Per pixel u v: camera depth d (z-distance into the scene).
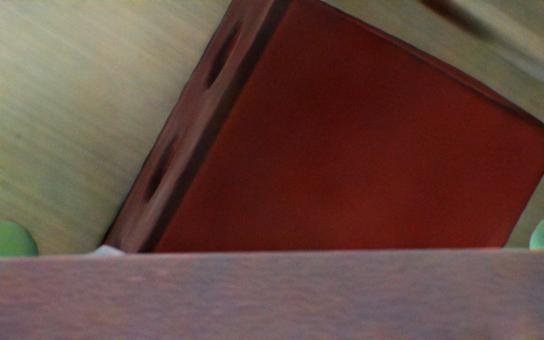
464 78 0.207
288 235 0.182
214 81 0.195
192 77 0.225
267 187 0.180
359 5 0.229
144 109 0.229
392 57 0.178
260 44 0.176
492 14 0.231
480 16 0.230
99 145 0.229
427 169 0.182
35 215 0.231
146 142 0.230
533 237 0.152
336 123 0.179
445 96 0.180
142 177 0.221
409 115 0.180
